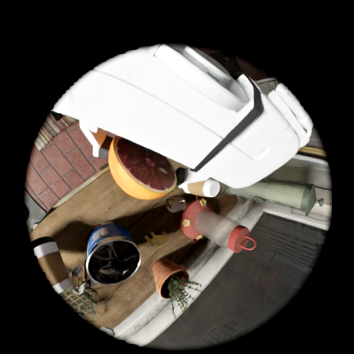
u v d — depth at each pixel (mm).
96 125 85
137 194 114
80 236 285
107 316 357
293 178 588
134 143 127
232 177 125
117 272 281
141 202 350
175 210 375
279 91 72
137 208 348
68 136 800
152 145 98
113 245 314
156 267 387
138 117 79
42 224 237
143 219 363
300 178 565
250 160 104
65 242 269
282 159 99
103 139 117
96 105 72
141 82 63
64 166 826
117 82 61
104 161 962
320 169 538
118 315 378
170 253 441
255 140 90
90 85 61
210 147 97
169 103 73
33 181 727
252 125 78
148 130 87
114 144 107
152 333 377
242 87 85
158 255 416
